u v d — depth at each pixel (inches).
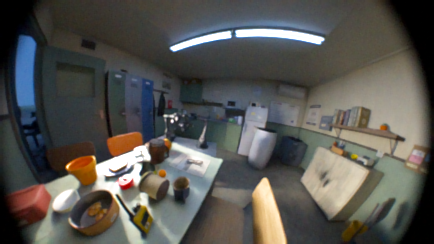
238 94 100.03
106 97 37.99
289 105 79.47
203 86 115.19
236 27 29.61
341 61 19.92
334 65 25.44
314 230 15.80
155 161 20.57
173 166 21.49
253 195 18.08
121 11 14.10
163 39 39.39
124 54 42.48
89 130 30.56
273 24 22.58
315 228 16.37
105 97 39.87
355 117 18.25
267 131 57.49
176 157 26.21
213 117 118.42
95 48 23.48
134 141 32.45
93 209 5.21
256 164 64.10
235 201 37.13
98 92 32.02
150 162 20.64
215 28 32.12
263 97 89.71
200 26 31.22
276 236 6.22
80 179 6.81
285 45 31.82
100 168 12.88
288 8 13.27
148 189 10.71
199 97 114.14
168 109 106.03
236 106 89.95
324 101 46.29
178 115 38.94
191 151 31.73
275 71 62.06
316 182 33.38
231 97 104.03
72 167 6.56
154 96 82.35
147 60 61.51
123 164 15.91
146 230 6.31
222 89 106.18
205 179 18.97
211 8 20.96
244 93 97.08
